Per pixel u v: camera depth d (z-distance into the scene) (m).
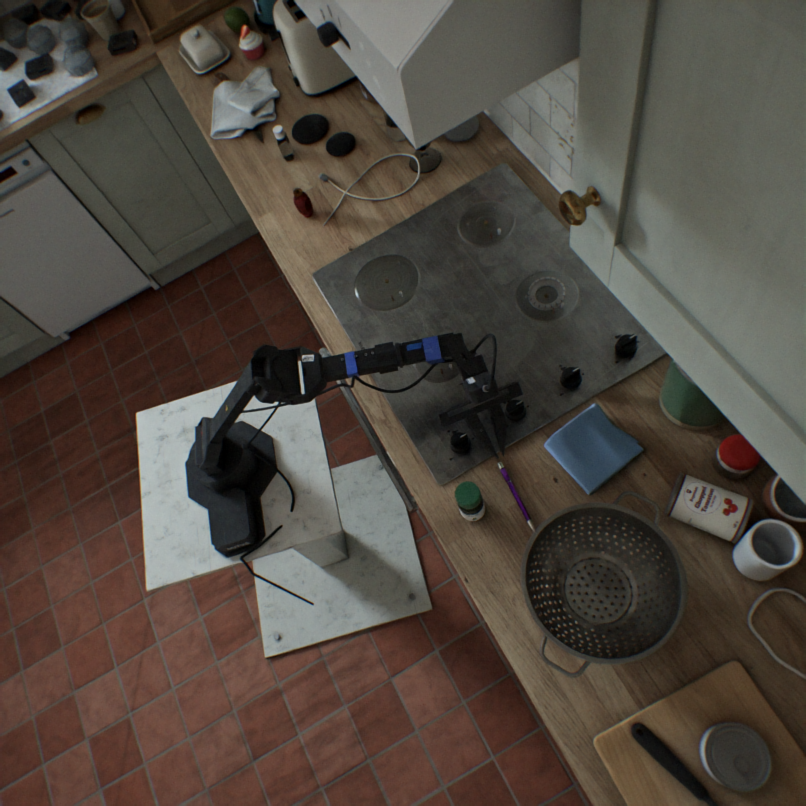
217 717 2.017
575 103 1.212
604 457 1.152
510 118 1.494
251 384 1.126
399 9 0.499
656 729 0.976
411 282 1.417
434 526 1.190
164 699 2.073
